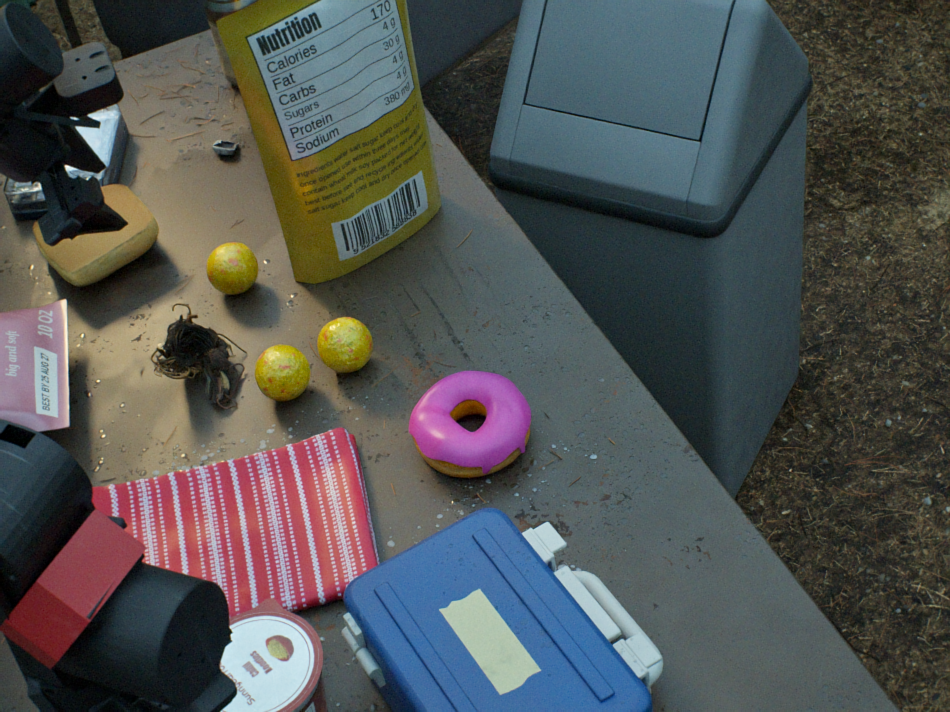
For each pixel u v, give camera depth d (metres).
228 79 1.684
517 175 2.083
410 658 1.006
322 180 1.355
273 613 1.027
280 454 1.255
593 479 1.216
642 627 1.108
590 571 1.151
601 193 2.026
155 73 1.740
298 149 1.329
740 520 1.168
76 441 1.323
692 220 1.973
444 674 0.990
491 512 1.088
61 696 0.764
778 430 2.526
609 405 1.273
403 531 1.202
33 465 0.701
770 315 2.317
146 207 1.489
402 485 1.238
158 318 1.427
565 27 2.030
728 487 2.354
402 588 1.049
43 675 0.749
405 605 1.038
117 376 1.376
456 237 1.458
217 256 1.408
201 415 1.326
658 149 1.975
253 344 1.384
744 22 1.921
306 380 1.308
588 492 1.207
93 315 1.443
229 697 0.845
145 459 1.296
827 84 3.205
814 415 2.540
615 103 2.000
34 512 0.693
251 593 1.160
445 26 2.831
